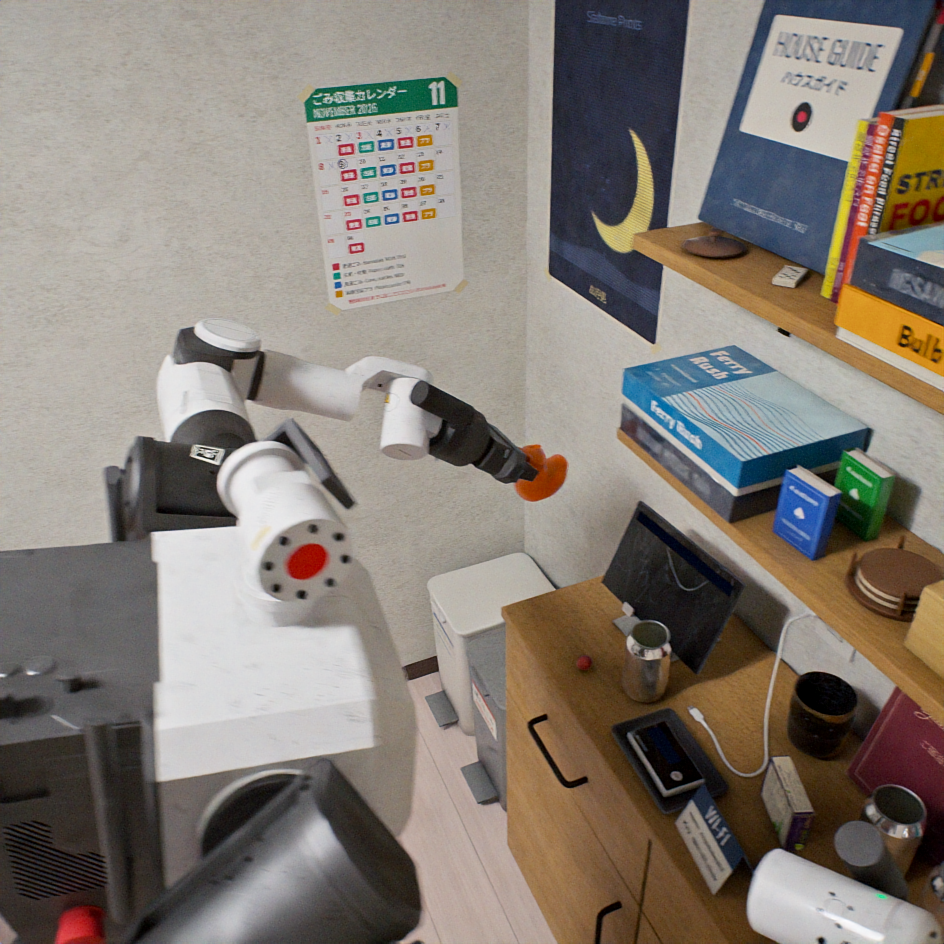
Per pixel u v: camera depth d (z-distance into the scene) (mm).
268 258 1629
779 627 1324
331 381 1093
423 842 1948
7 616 582
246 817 518
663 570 1316
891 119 764
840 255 861
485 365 1949
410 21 1518
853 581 942
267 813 502
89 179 1442
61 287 1509
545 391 1927
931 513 999
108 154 1434
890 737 1071
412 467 2011
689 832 1057
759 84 1009
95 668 549
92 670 547
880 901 608
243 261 1613
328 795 461
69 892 573
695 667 1249
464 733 2196
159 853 528
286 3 1427
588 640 1361
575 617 1406
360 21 1486
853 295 777
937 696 811
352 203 1639
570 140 1561
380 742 553
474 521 2174
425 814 2009
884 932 590
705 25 1159
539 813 1520
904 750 1053
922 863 1029
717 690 1266
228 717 529
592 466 1796
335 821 441
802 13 948
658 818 1089
